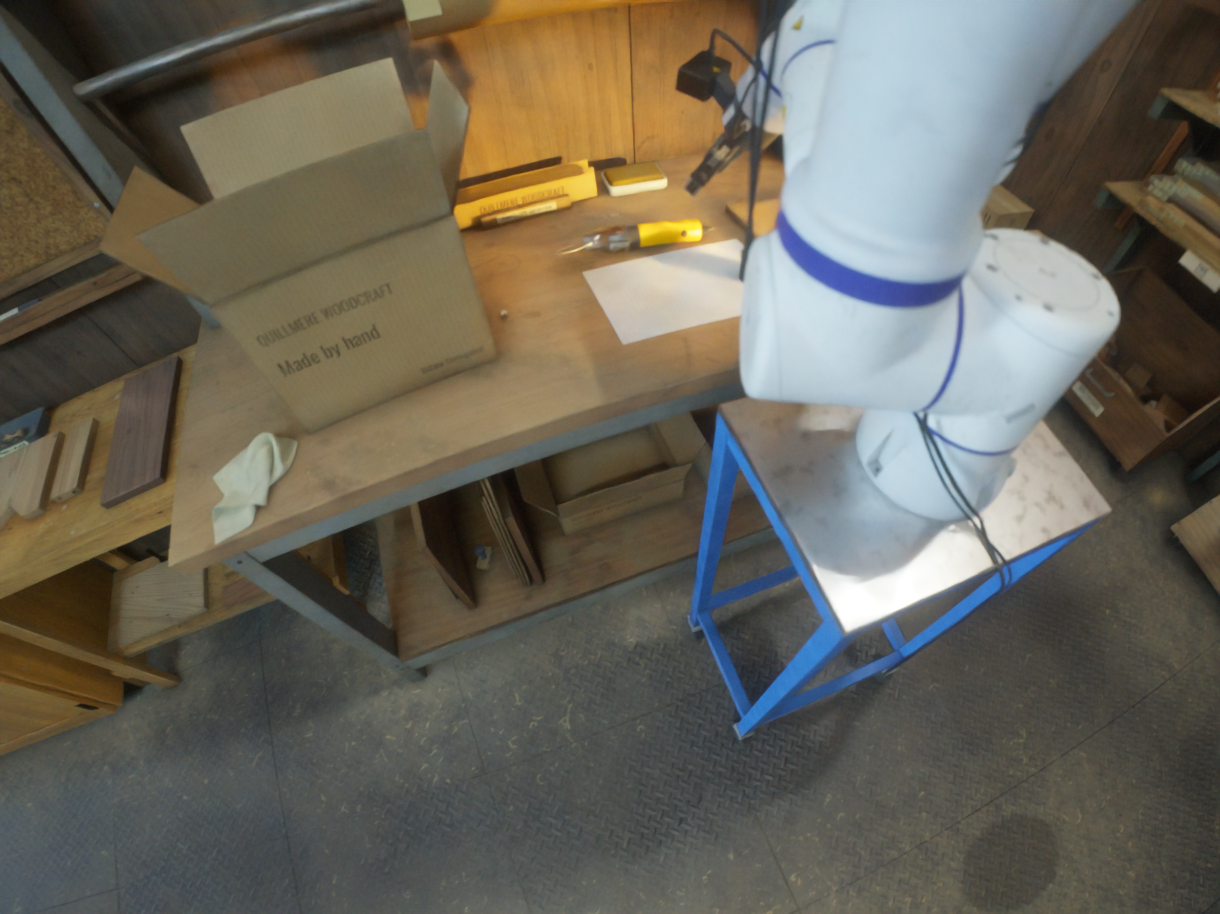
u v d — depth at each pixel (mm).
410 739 1353
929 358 421
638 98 934
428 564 1372
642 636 1482
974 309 401
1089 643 1447
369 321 620
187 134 525
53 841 1171
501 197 917
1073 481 639
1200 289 1482
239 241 446
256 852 1202
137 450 827
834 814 1268
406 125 627
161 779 1273
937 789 1284
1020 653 1441
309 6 555
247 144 562
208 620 1265
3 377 816
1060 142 1718
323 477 685
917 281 334
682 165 1053
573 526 1375
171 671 1419
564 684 1424
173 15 540
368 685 1416
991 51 200
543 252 899
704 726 1374
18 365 816
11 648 981
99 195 672
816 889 1188
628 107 944
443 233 569
